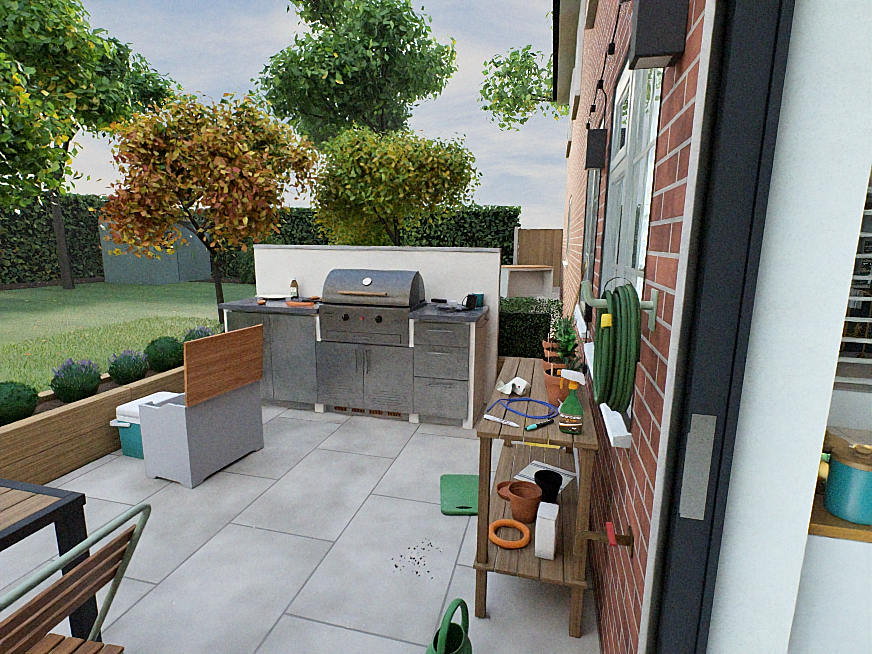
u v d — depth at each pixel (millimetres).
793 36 822
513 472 2444
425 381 3595
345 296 3692
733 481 978
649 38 983
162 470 2761
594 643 1686
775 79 792
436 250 4029
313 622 1765
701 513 960
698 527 968
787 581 986
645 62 1027
